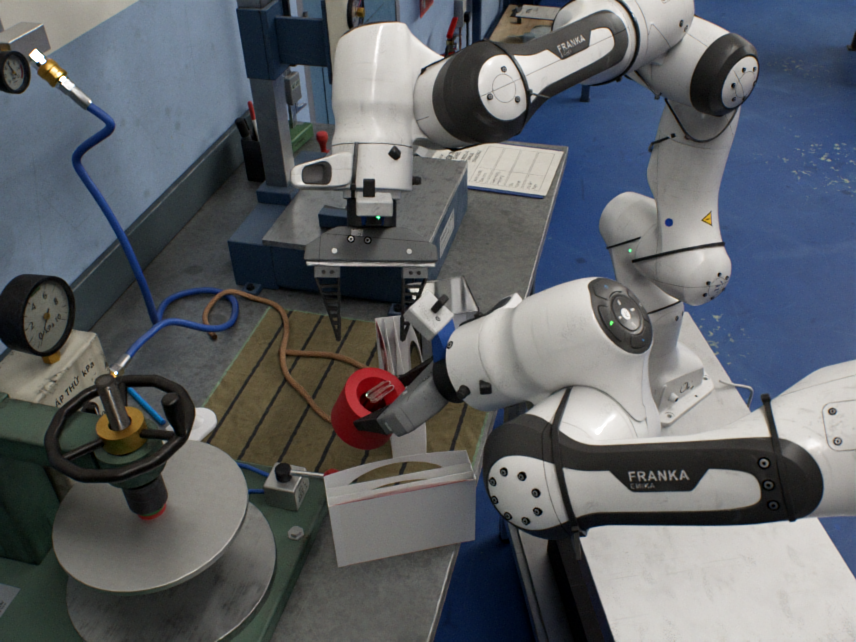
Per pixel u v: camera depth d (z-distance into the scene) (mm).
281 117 1485
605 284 676
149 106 1543
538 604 1789
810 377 576
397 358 1298
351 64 847
